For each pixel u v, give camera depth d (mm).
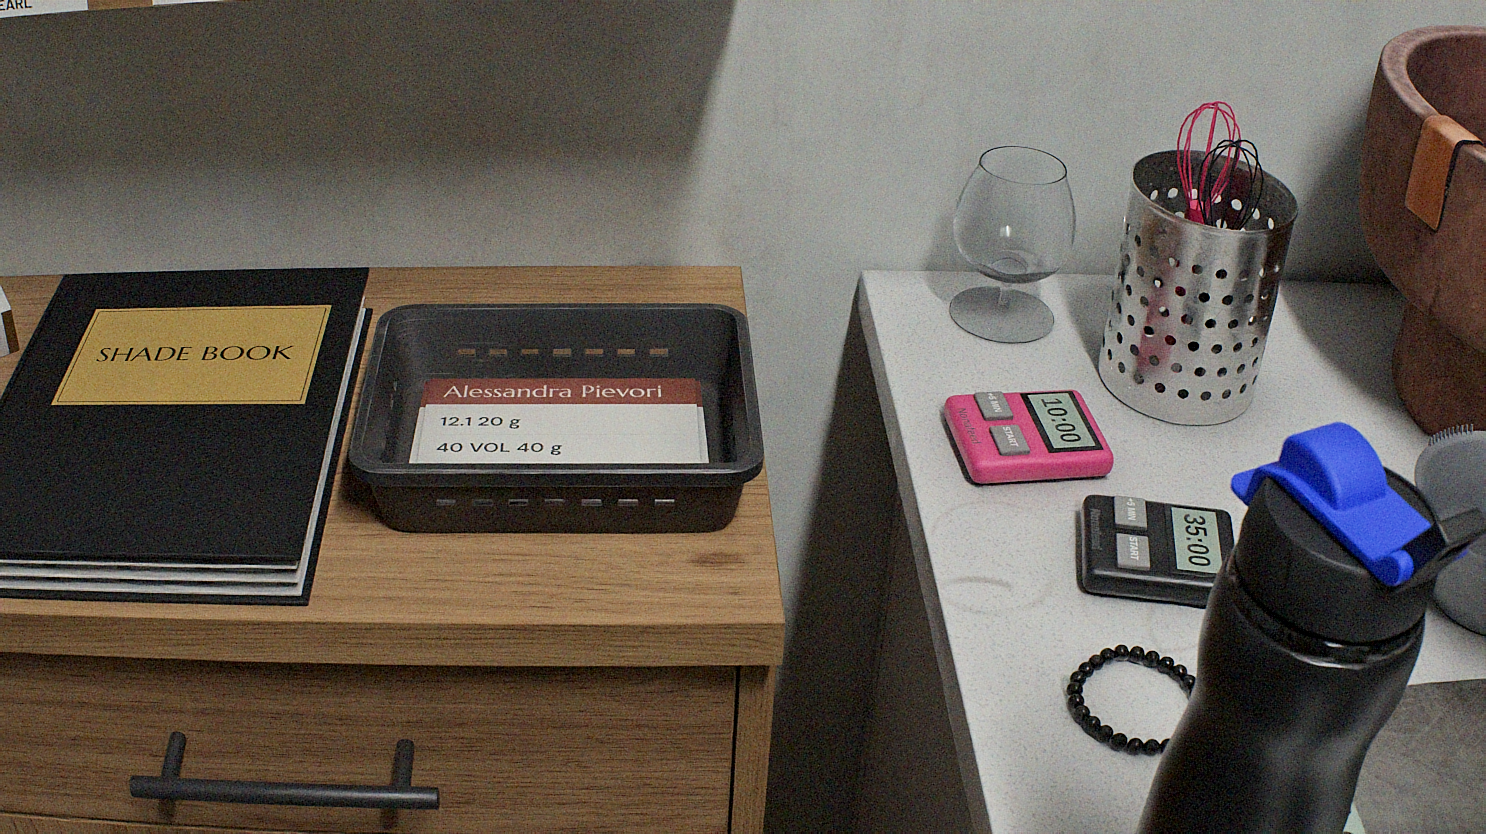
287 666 797
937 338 986
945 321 1003
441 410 875
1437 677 755
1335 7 962
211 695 806
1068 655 763
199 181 980
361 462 775
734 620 773
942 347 978
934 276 1047
